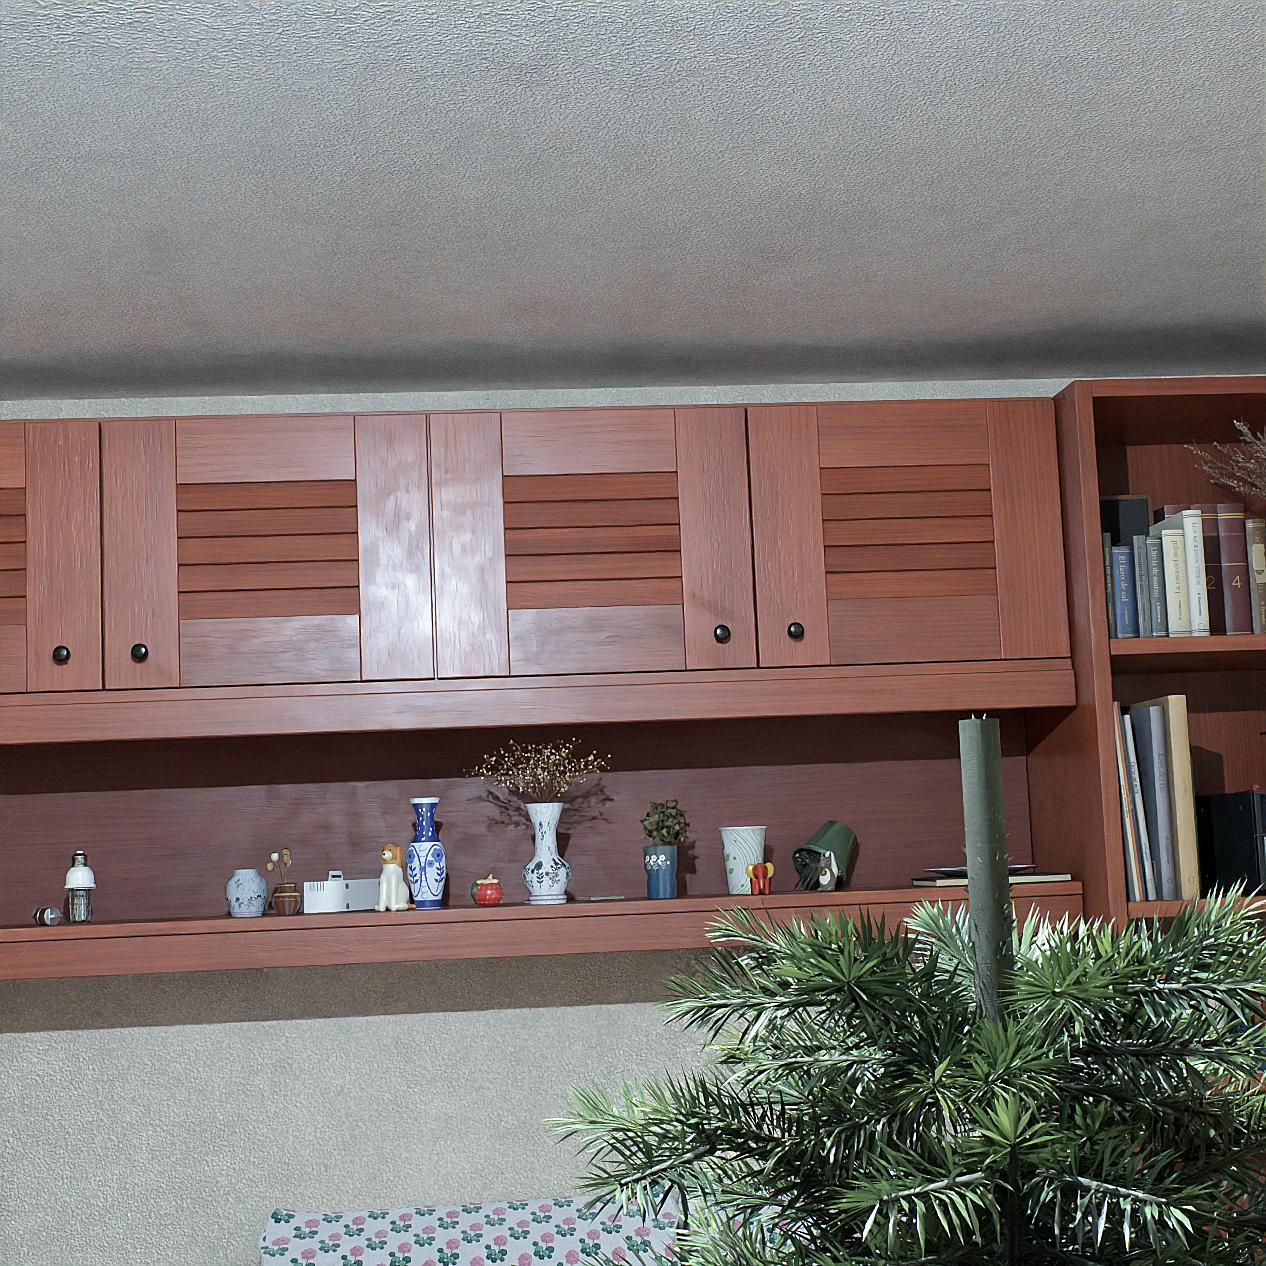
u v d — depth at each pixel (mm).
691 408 3263
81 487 3165
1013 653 3261
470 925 3168
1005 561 3278
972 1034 747
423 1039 3426
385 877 3192
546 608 3207
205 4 1933
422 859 3255
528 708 3177
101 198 2471
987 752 767
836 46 2098
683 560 3233
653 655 3213
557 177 2465
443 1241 3233
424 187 2481
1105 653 3178
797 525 3255
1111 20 2061
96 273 2776
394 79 2136
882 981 668
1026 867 3296
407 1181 3397
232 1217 3366
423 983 3437
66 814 3407
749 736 3520
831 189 2553
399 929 3158
